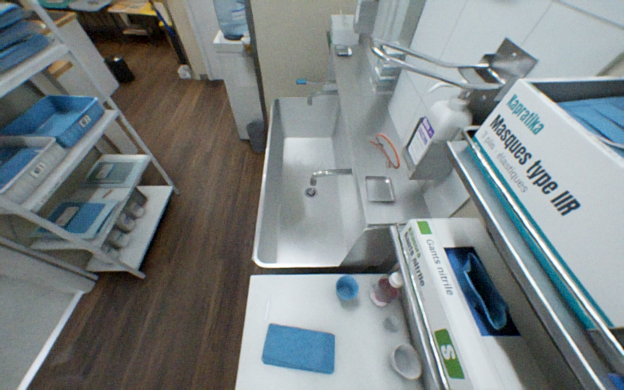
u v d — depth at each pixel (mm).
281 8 1376
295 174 1451
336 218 1260
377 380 623
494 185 248
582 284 174
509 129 232
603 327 154
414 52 383
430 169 505
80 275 1535
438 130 436
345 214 1221
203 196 2088
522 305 330
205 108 2913
